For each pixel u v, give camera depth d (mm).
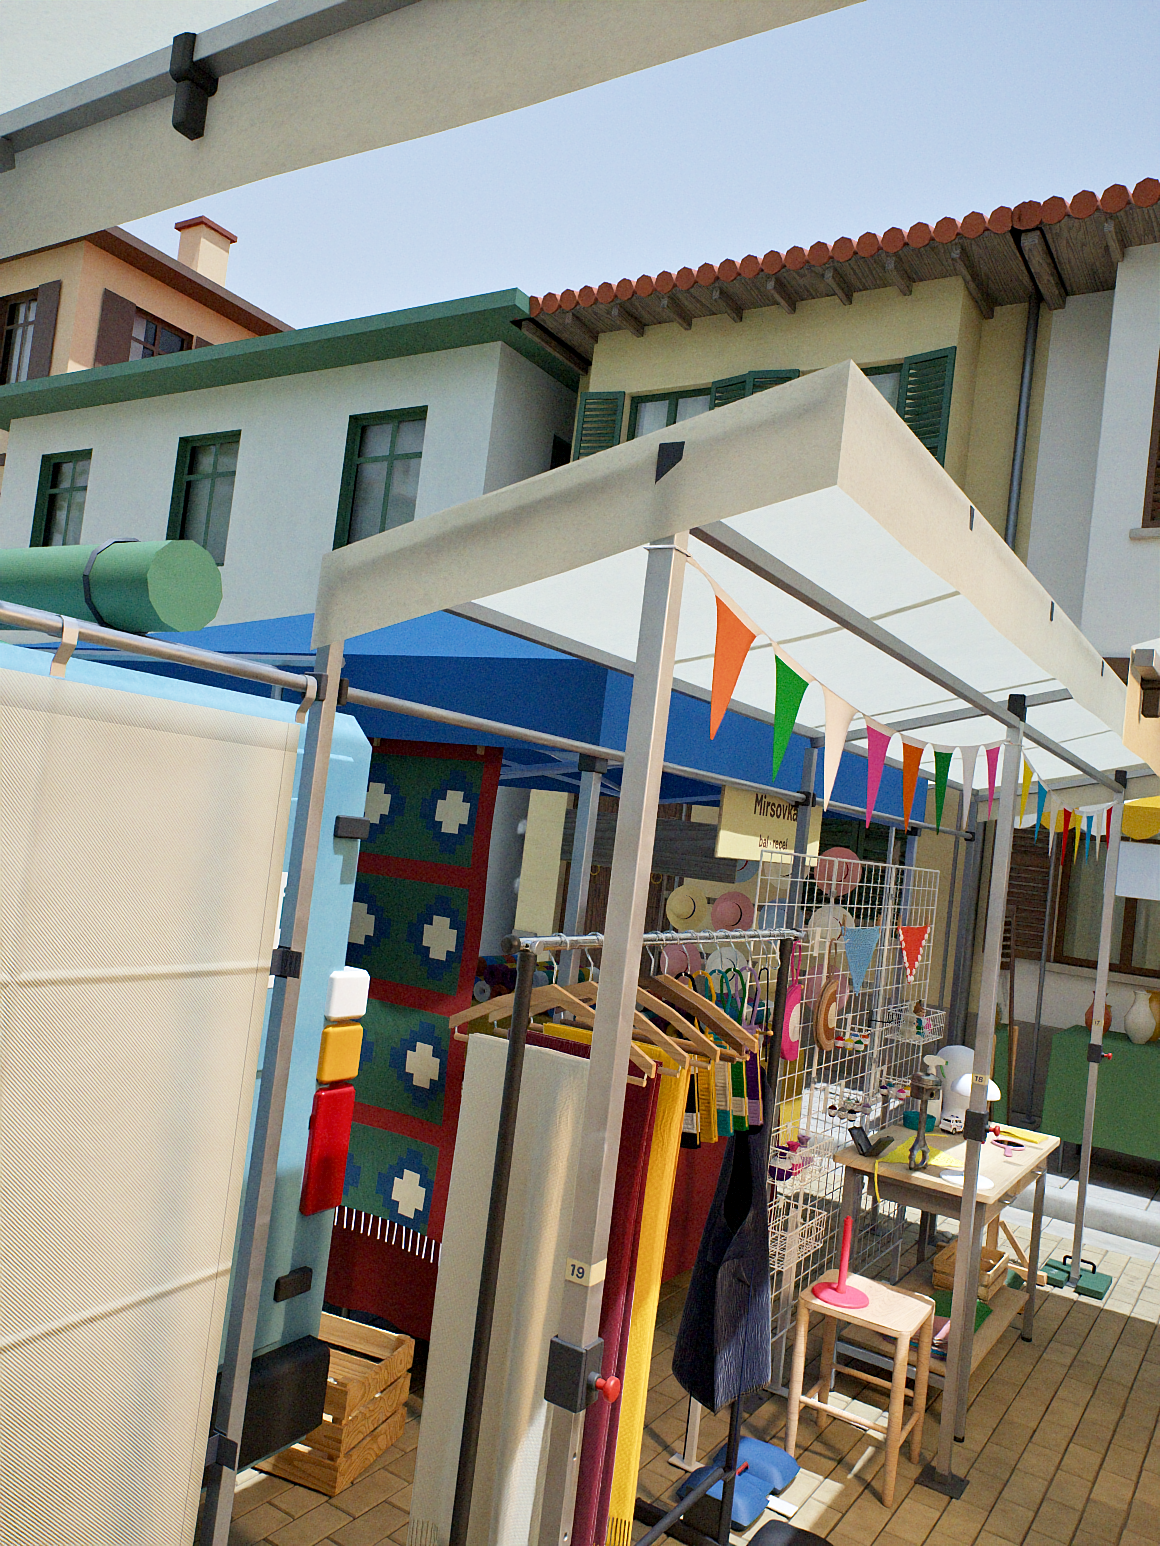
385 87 1064
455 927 3302
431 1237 3221
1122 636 7414
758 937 2688
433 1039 3295
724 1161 2748
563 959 3025
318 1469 2868
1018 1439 3569
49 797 1487
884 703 3416
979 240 7757
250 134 1158
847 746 3923
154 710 1605
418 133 1038
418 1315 3331
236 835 1753
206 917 1716
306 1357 2532
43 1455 1554
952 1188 3542
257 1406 2400
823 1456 3326
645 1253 2092
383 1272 3440
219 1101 1767
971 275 8076
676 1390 3613
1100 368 8184
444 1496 1977
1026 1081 7930
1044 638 2491
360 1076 3415
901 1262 5020
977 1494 3224
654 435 1580
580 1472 1979
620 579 2136
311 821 1872
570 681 3086
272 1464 2914
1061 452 8266
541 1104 1962
